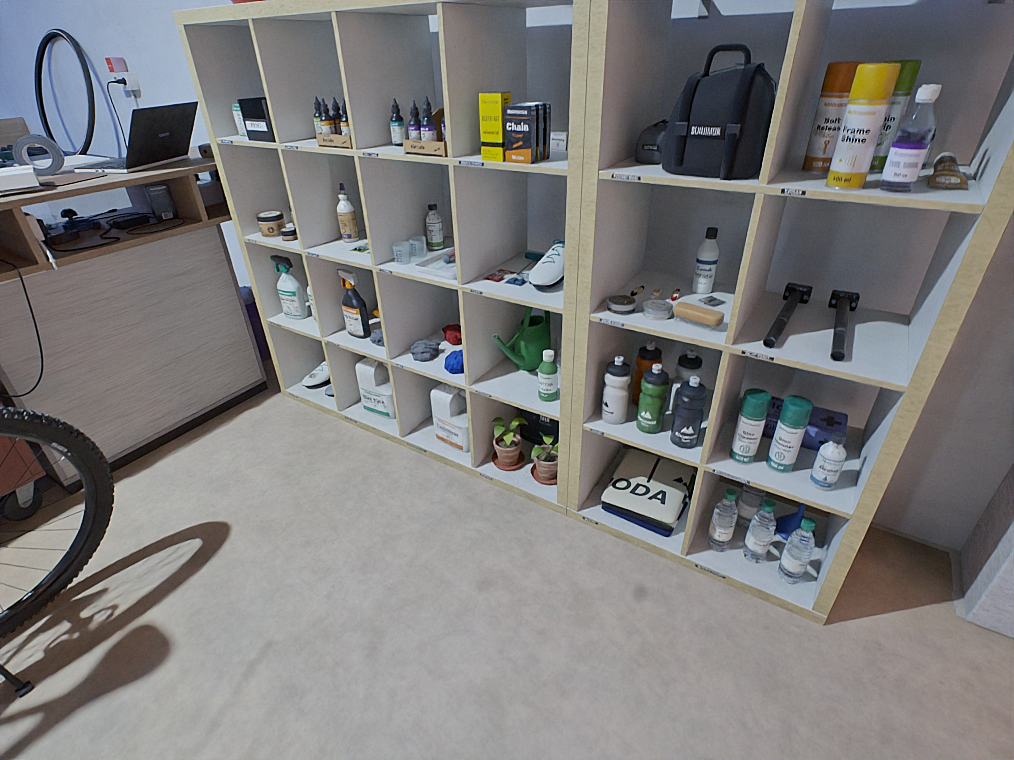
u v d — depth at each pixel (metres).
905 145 0.917
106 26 2.766
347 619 1.495
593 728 1.238
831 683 1.310
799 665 1.350
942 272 1.079
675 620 1.465
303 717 1.277
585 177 1.235
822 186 1.025
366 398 2.247
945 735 1.205
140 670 1.386
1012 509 1.366
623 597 1.530
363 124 1.574
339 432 2.239
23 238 1.616
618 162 1.295
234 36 1.876
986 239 0.904
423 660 1.388
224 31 1.845
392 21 1.564
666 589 1.549
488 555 1.671
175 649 1.433
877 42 1.225
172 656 1.417
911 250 1.365
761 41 1.338
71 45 2.923
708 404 1.653
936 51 1.180
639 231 1.551
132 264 1.921
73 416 1.891
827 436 1.415
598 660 1.375
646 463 1.845
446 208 2.107
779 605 1.486
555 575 1.601
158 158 1.971
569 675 1.344
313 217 1.929
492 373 1.847
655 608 1.498
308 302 2.427
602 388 1.646
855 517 1.252
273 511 1.859
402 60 1.633
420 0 1.257
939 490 1.588
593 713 1.266
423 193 1.864
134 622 1.506
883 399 1.332
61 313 1.782
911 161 0.922
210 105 1.870
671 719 1.250
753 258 1.160
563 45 1.597
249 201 2.080
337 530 1.777
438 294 2.083
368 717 1.273
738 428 1.380
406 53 1.638
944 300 0.974
